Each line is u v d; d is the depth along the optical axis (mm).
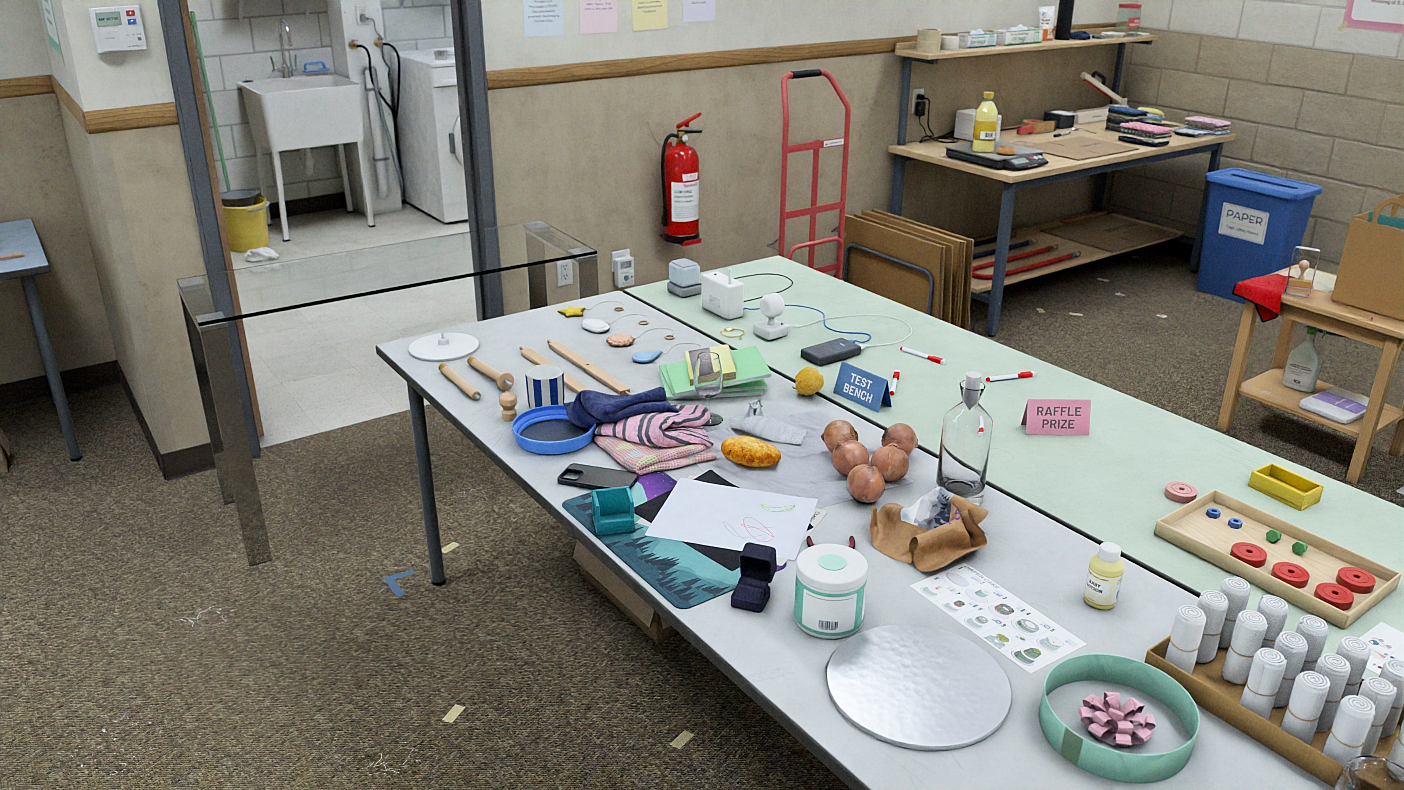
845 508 2010
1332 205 5159
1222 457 2200
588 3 3868
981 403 2437
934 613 1710
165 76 3139
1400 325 3369
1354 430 3562
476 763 2395
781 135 4617
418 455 2846
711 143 4414
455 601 2960
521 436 2199
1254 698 1444
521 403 2425
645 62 4088
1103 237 5561
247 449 2973
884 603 1735
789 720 1489
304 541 3231
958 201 5450
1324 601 1710
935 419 2360
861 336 2813
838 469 2101
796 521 1962
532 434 2274
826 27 4554
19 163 3820
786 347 2740
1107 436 2287
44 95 3792
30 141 3816
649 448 2181
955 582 1789
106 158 3120
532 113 3894
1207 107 5573
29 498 3445
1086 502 2031
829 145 4431
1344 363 4554
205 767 2366
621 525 1918
